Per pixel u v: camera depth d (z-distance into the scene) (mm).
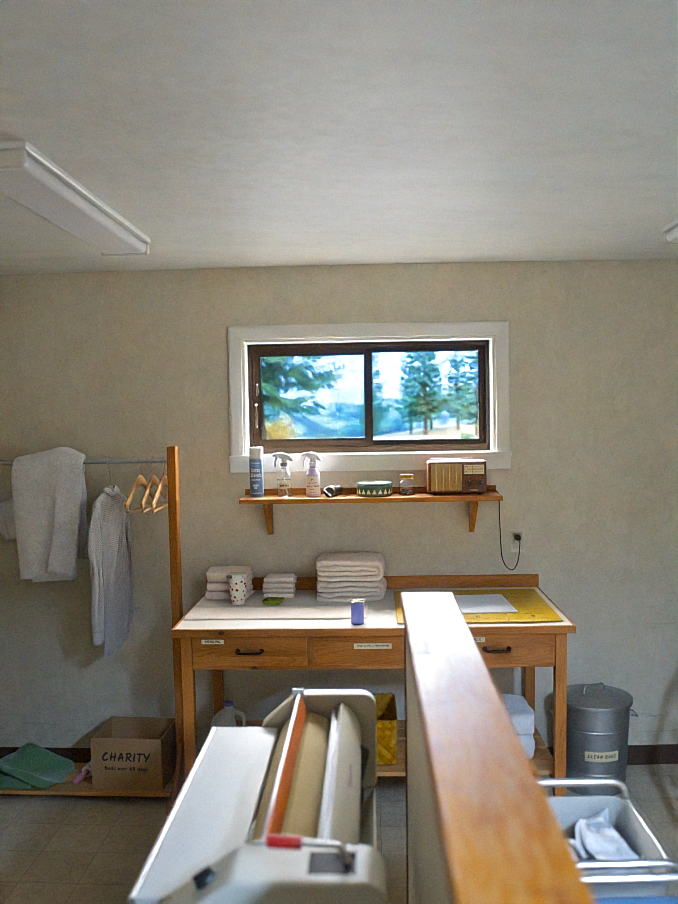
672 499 3963
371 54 1609
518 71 1699
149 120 1950
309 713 2245
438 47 1580
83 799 3764
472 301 3948
